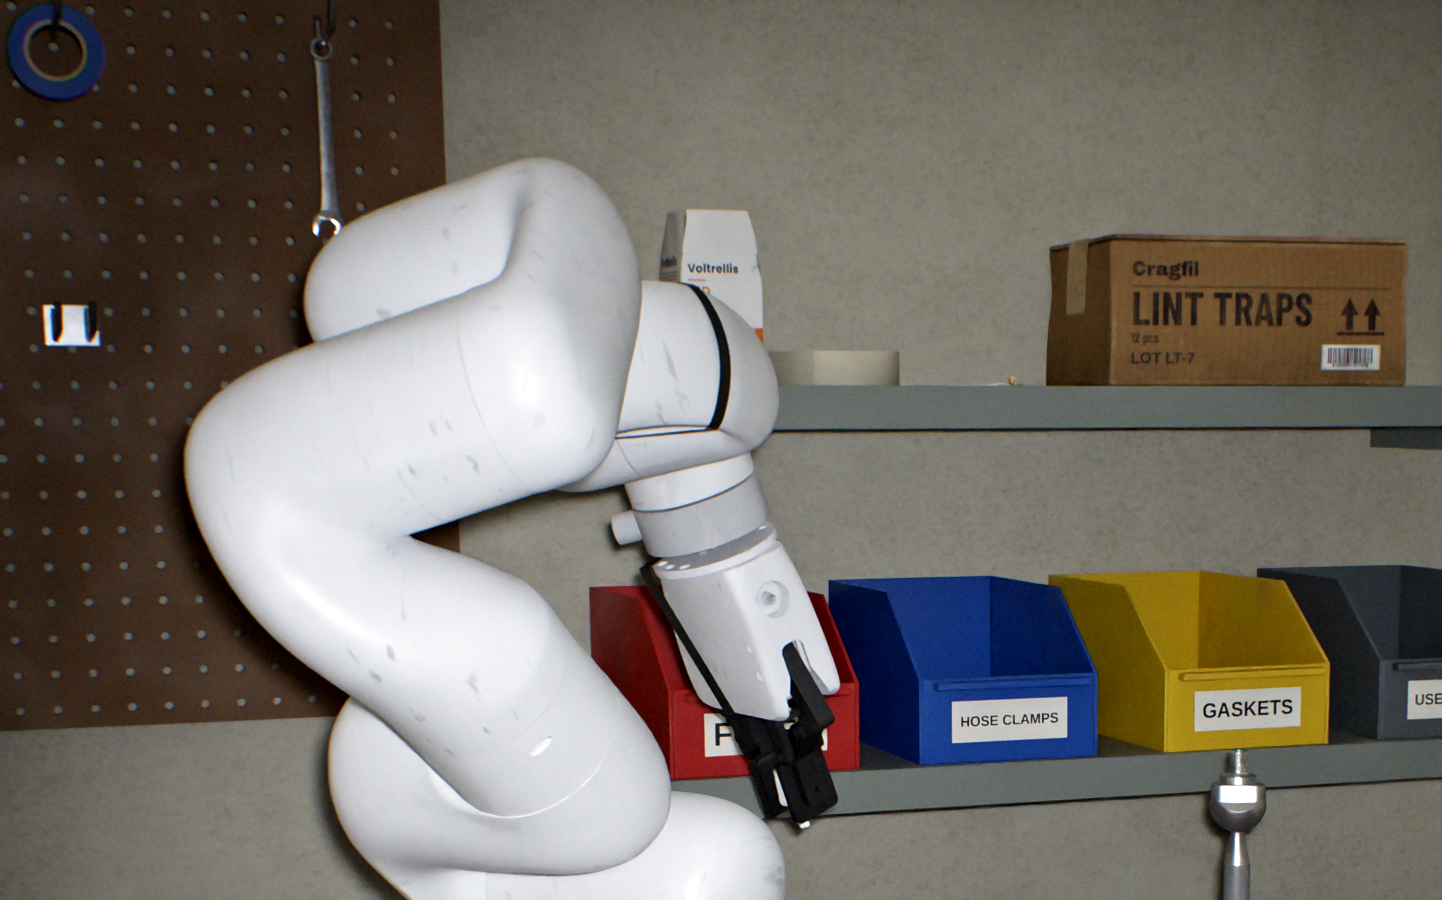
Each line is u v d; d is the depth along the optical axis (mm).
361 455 1021
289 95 1837
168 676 1872
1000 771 1881
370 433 1017
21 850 1878
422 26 1862
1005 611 2072
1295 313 1941
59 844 1887
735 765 1817
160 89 1805
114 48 1790
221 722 1915
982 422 1831
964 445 2092
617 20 1935
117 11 1787
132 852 1907
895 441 2070
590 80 1935
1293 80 2144
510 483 1034
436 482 1028
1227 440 2177
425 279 1102
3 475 1809
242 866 1938
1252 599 2080
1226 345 1932
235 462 1028
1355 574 2220
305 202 1853
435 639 1053
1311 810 2266
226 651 1884
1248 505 2194
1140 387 1871
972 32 2037
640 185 1962
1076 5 2065
